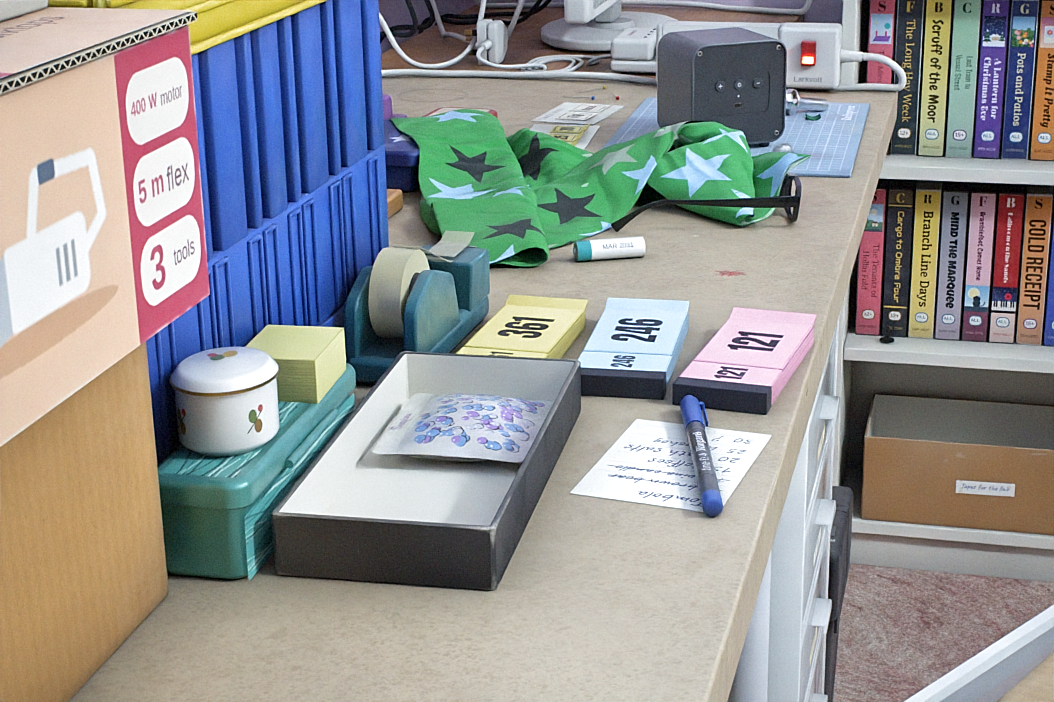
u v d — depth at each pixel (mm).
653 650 721
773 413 968
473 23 2334
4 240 583
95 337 649
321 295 995
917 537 2408
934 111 2278
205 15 823
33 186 599
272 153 914
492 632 738
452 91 1858
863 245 2356
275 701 688
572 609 756
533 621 746
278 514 781
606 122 1697
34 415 609
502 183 1423
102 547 708
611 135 1642
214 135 844
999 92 2251
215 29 834
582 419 965
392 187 1447
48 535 665
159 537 760
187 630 744
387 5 2264
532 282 1207
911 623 2291
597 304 1158
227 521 776
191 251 725
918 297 2360
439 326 1037
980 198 2299
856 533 2441
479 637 734
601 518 843
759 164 1399
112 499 715
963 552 2411
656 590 771
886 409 2543
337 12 997
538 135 1489
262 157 909
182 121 710
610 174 1387
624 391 993
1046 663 924
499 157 1482
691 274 1218
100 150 644
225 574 784
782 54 1542
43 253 608
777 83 1549
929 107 2278
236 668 713
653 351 1030
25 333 600
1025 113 2251
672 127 1414
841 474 2479
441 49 2156
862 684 2147
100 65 640
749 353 1024
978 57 2371
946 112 2307
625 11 2314
